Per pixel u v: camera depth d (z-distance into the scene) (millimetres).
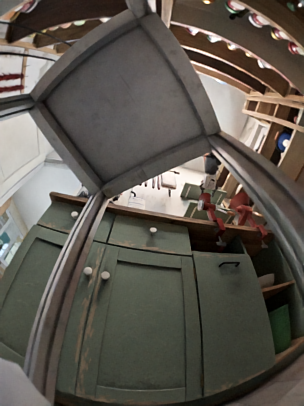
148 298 419
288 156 808
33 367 54
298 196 88
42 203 3081
